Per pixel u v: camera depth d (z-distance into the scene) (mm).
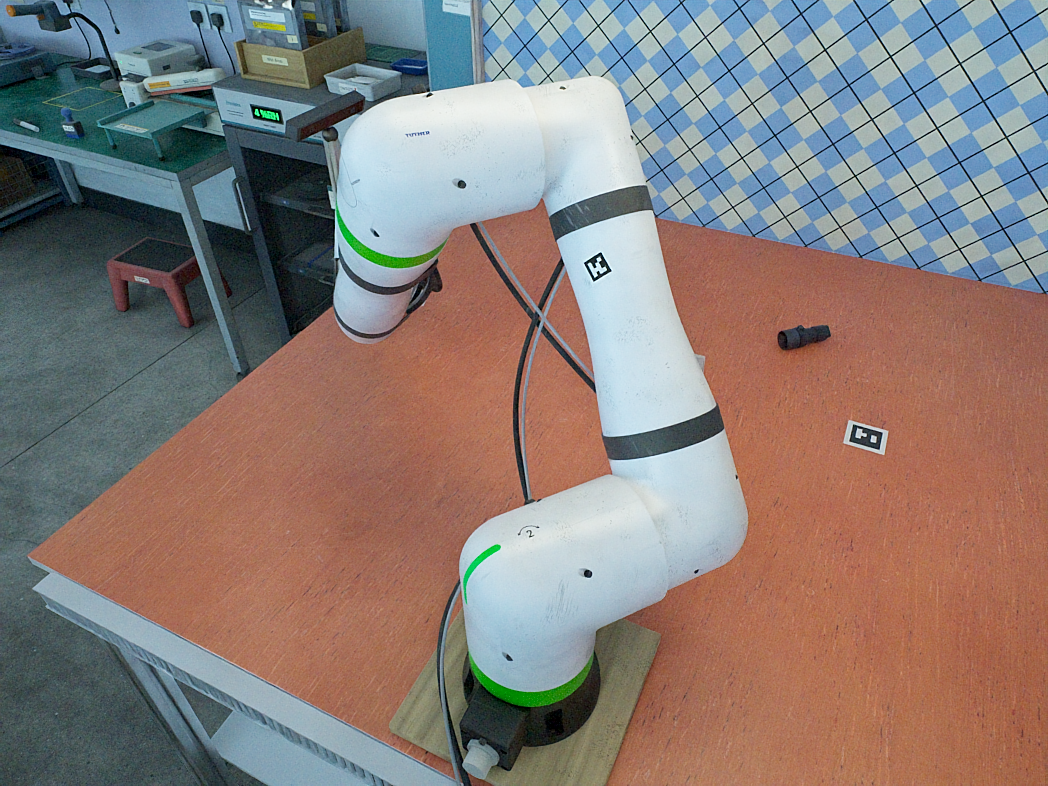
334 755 815
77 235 3602
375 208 656
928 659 865
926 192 1442
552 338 895
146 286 3232
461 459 1127
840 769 772
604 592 672
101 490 2307
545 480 1091
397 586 952
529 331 903
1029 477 1083
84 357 2840
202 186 3335
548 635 665
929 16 1278
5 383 2724
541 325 882
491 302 1462
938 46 1298
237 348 2636
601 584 669
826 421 1181
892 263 1551
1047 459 1111
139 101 2484
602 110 704
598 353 744
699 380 733
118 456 2422
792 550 987
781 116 1478
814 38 1374
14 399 2653
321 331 1394
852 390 1239
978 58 1283
